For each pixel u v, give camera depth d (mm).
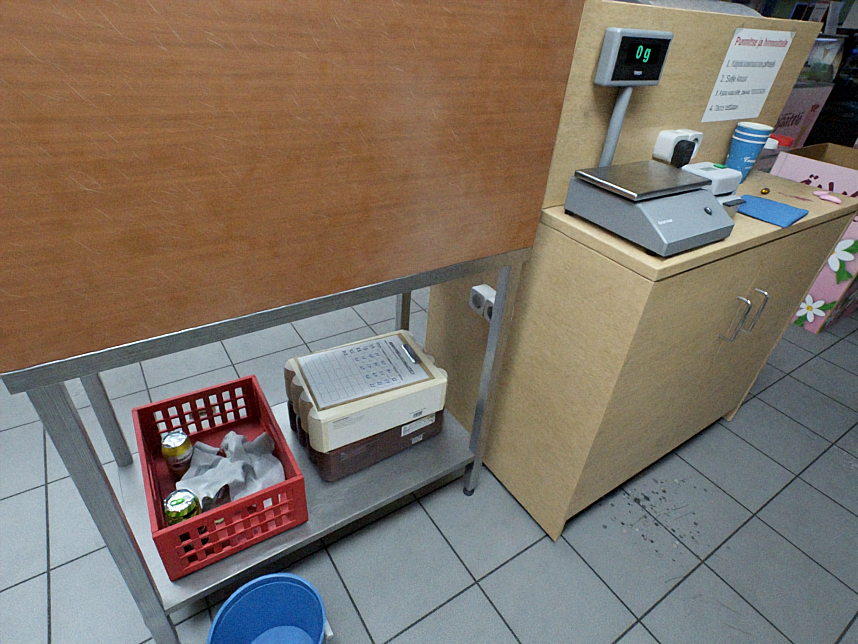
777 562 1431
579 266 1056
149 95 541
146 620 982
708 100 1254
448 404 1707
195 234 644
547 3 767
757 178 1505
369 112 694
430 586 1280
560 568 1353
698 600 1315
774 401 2044
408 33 667
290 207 700
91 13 484
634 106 1103
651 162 1128
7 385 611
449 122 777
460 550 1371
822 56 4961
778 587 1369
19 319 581
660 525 1496
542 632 1212
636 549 1422
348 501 1246
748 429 1888
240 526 1150
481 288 1325
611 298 1008
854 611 1338
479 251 969
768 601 1333
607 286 1008
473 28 718
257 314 758
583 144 1072
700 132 1235
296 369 1296
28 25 466
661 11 1001
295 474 1101
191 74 553
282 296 767
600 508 1528
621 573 1357
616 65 946
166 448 1183
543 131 901
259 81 595
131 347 673
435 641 1173
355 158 718
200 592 1035
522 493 1468
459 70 740
